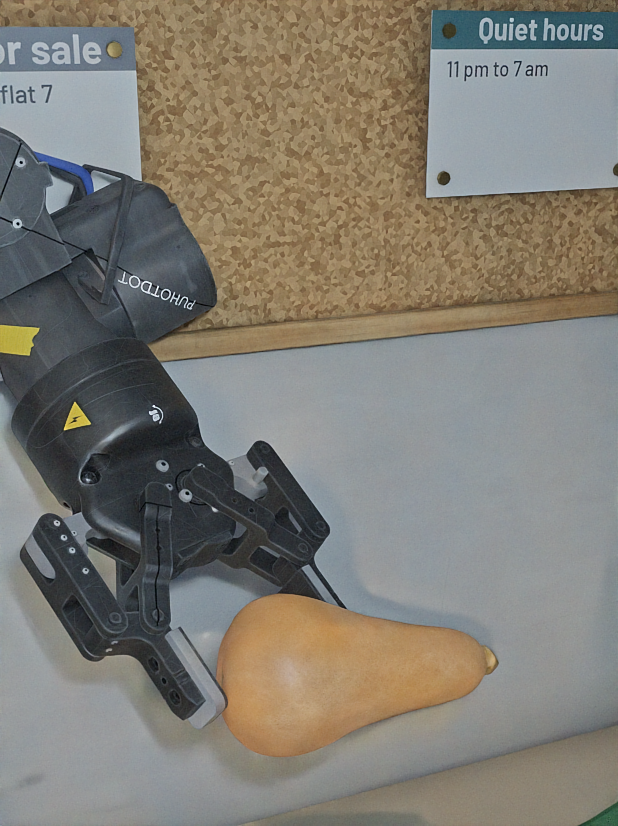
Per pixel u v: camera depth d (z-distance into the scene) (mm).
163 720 723
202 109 604
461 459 750
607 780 809
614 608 845
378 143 649
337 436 708
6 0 551
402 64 640
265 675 429
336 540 731
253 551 509
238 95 609
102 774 718
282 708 428
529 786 803
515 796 792
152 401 485
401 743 806
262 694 428
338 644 441
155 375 498
